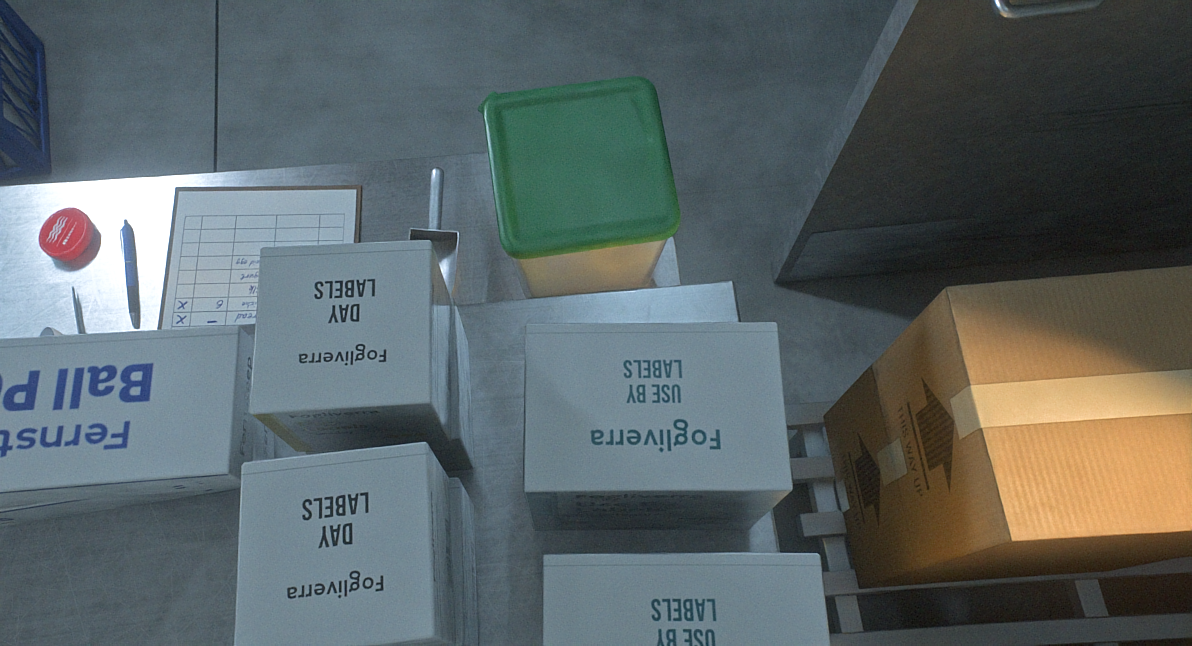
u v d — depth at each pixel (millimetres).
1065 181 1863
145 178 1295
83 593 435
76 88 2377
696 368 371
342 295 353
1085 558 1391
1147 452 1152
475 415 461
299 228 1267
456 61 2413
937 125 1616
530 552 440
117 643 428
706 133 2348
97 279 1247
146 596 434
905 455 1406
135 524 445
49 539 443
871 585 1643
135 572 438
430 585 319
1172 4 1386
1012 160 1760
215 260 1251
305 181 1295
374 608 317
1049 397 1172
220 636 429
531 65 2411
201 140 2334
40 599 434
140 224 1272
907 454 1398
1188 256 2241
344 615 316
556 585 344
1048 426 1161
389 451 334
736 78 2399
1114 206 1989
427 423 365
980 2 1326
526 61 2414
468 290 1243
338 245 360
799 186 2300
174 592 435
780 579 345
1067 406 1168
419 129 2348
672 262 1258
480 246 1264
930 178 1792
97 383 408
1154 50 1485
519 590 435
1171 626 1695
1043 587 1999
